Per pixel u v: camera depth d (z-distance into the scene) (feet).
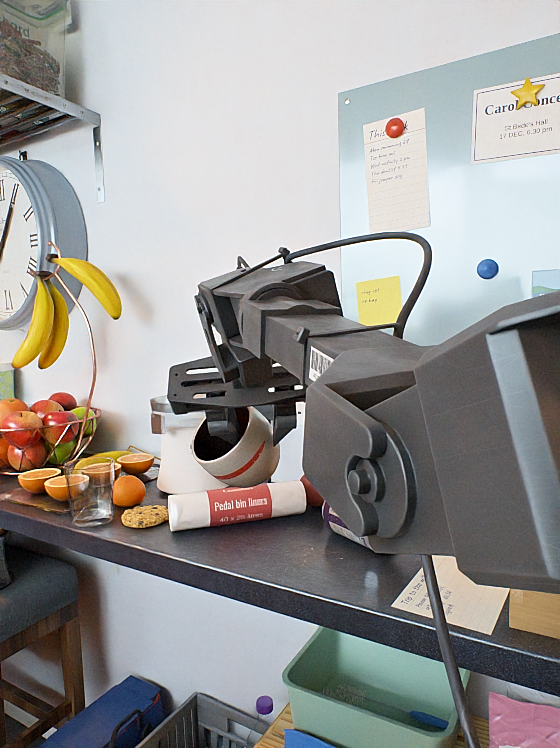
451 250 2.603
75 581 4.005
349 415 0.387
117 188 3.772
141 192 3.657
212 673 3.816
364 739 2.417
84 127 3.879
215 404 1.531
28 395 4.605
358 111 2.768
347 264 2.896
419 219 2.659
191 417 3.646
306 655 2.850
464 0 2.468
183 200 3.473
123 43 3.594
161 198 3.569
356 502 0.389
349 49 2.782
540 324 0.251
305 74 2.927
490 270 2.485
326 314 0.910
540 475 0.236
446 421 0.290
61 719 4.002
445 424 0.291
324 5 2.826
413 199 2.667
